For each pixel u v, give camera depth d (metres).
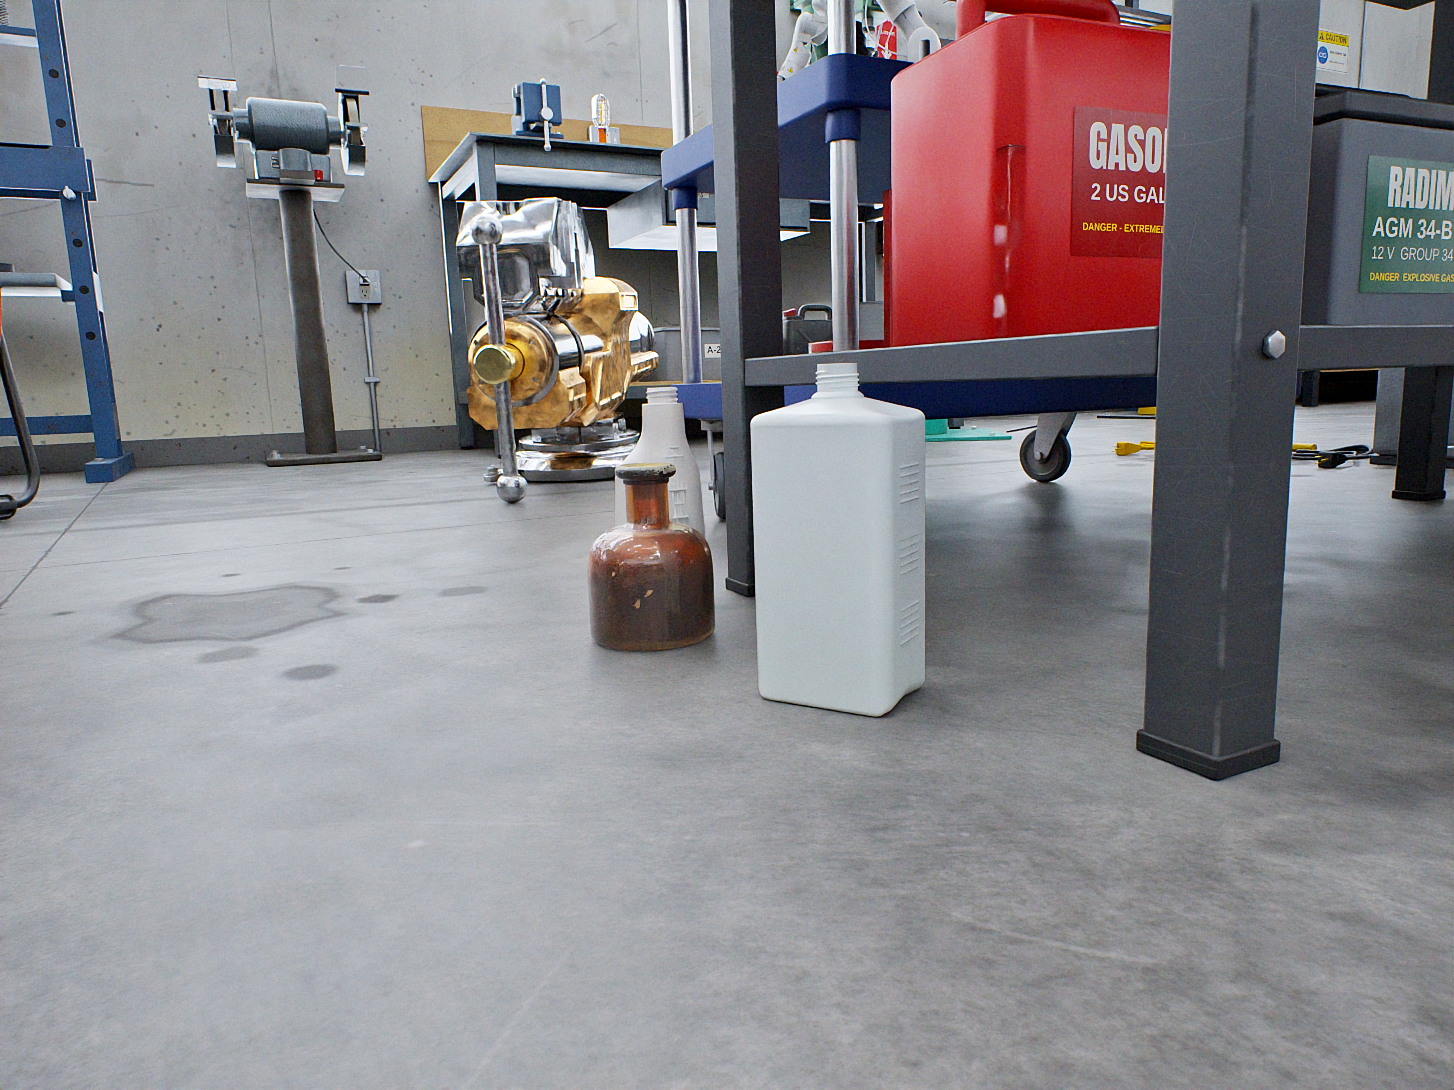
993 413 1.147
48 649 0.800
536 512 1.589
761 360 0.843
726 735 0.554
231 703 0.642
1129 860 0.398
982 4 0.714
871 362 0.697
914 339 0.778
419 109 3.218
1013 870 0.393
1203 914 0.357
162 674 0.716
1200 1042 0.289
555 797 0.478
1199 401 0.458
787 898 0.377
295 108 2.804
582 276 1.936
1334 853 0.398
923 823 0.437
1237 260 0.434
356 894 0.391
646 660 0.711
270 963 0.345
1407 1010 0.300
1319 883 0.376
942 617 0.809
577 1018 0.310
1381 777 0.470
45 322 2.843
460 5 3.232
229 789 0.501
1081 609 0.821
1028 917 0.359
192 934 0.366
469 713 0.607
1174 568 0.481
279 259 3.093
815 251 3.956
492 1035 0.303
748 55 0.837
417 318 3.304
